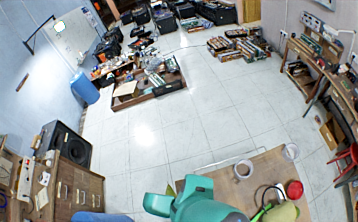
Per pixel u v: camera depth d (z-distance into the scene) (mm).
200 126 1764
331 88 712
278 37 1857
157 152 1749
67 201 1021
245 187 564
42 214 765
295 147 530
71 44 2640
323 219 622
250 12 2705
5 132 985
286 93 1591
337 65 558
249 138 1482
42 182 869
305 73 1432
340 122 968
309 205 818
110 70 2580
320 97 1305
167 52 2954
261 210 479
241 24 2970
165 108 2086
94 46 3807
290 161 524
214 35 2894
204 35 2998
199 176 291
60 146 1490
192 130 1769
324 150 1005
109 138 2103
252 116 1607
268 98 1655
